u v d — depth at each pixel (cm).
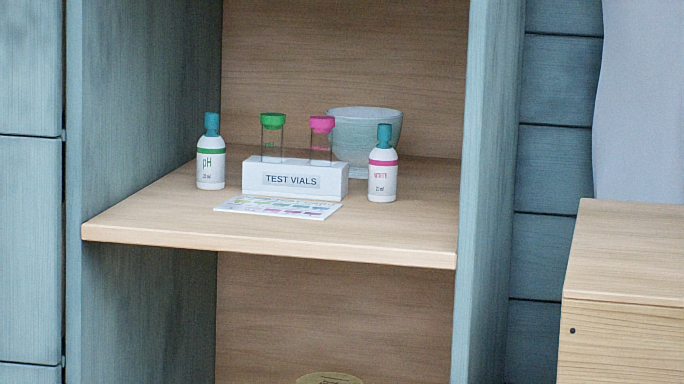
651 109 201.4
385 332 220.2
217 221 168.3
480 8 152.4
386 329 220.1
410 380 220.9
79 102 162.1
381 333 220.4
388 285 218.8
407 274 218.0
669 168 202.2
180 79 197.7
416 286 218.1
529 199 213.9
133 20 177.2
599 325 144.5
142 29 180.7
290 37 214.7
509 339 218.2
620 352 144.6
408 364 220.5
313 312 221.7
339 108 199.9
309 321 222.1
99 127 168.3
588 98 209.7
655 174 202.6
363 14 212.2
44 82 160.2
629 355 144.5
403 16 211.2
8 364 167.2
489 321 184.3
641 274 151.3
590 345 145.0
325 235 163.5
